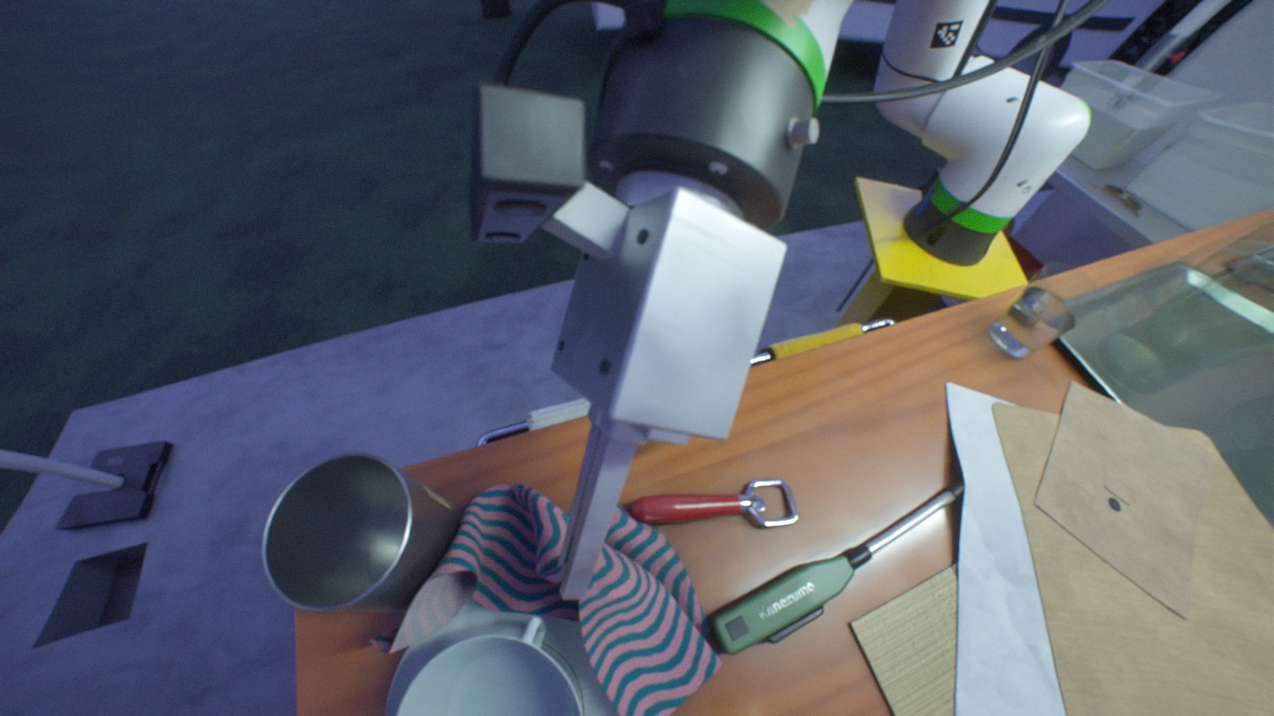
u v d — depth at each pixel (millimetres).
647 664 248
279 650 978
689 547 305
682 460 342
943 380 394
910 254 615
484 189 105
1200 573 285
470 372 1489
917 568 297
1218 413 381
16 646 937
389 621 268
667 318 139
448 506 274
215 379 1432
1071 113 412
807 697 251
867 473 339
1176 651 255
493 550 282
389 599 206
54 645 939
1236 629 264
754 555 302
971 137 489
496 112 96
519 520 305
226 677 929
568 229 161
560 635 263
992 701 242
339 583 239
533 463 336
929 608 278
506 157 99
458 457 336
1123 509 314
